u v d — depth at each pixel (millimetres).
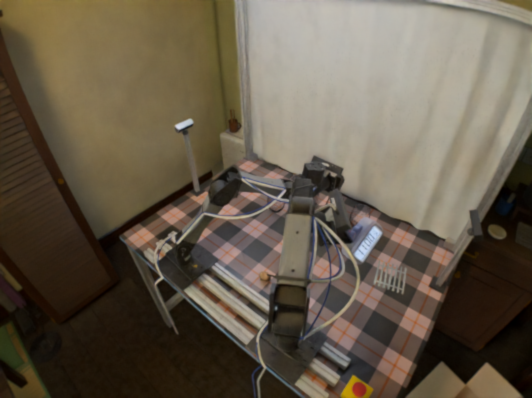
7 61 1077
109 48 1791
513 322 1798
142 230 1360
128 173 2307
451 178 1132
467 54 870
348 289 1099
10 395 1155
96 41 1709
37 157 1350
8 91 1135
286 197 1029
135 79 2026
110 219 2347
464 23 832
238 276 1155
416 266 1168
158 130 2360
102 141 2029
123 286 2140
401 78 1056
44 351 1738
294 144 1578
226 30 2319
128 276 2213
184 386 1613
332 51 1180
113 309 1993
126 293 2094
